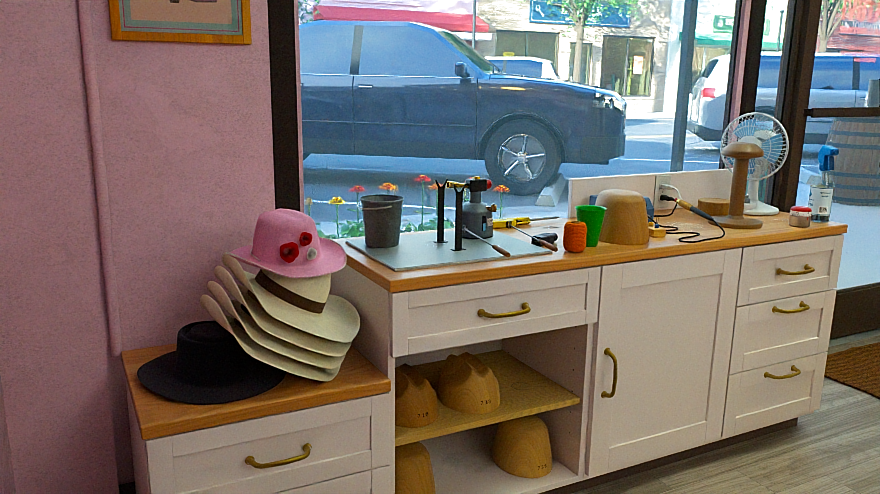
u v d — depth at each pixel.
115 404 1.938
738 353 2.264
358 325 1.771
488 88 7.370
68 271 1.744
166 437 1.492
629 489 2.183
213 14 1.829
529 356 2.250
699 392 2.231
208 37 1.830
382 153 7.788
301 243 1.656
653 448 2.178
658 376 2.133
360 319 1.853
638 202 2.025
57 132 1.671
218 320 1.643
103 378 1.833
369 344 1.813
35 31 1.610
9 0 1.577
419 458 1.915
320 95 7.751
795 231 2.262
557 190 7.550
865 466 2.333
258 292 1.672
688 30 5.921
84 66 1.721
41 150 1.664
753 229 2.270
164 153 1.862
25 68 1.617
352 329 1.756
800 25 2.893
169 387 1.633
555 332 2.116
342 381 1.691
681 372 2.175
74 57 1.655
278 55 1.937
